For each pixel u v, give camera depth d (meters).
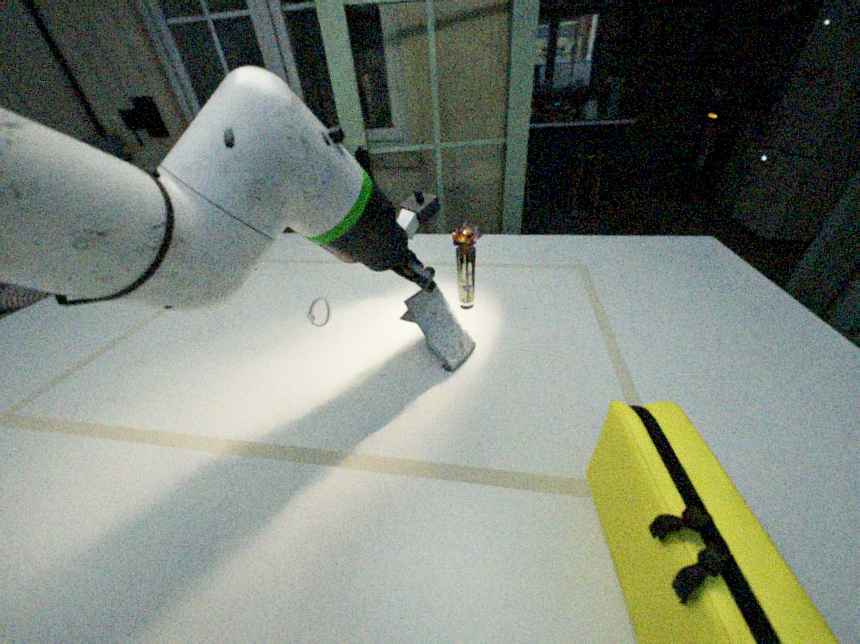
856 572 0.335
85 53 1.436
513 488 0.423
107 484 0.460
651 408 0.339
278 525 0.403
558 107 4.975
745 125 3.287
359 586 0.349
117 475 0.470
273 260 1.056
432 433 0.497
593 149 3.624
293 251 1.108
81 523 0.418
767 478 0.416
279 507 0.421
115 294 0.233
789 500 0.394
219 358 0.671
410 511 0.408
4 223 0.165
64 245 0.189
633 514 0.298
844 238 1.482
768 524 0.374
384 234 0.393
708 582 0.218
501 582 0.345
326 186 0.317
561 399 0.536
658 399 0.525
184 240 0.250
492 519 0.395
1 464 0.496
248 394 0.584
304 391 0.583
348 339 0.698
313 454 0.480
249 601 0.344
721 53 4.615
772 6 3.135
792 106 2.637
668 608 0.246
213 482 0.453
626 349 0.624
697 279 0.815
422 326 0.589
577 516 0.392
